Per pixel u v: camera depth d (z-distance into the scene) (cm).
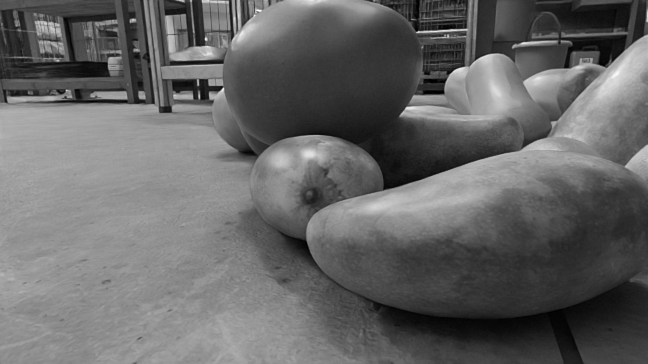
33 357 13.5
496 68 35.7
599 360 13.0
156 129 80.5
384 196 15.2
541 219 13.3
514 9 306.7
